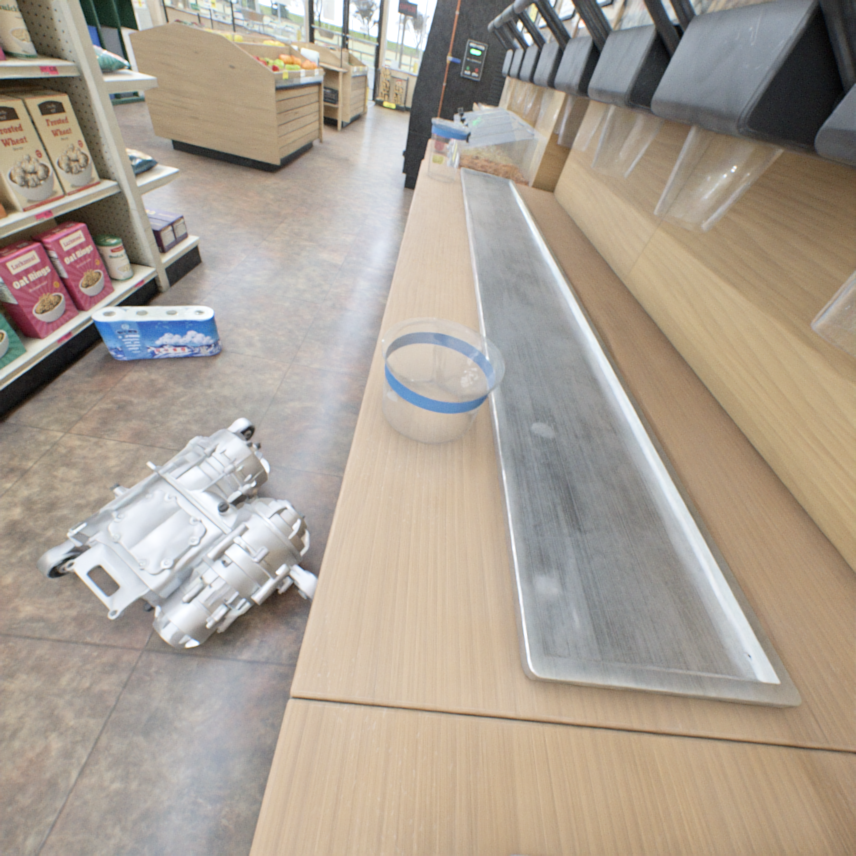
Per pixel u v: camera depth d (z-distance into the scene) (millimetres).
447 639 241
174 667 889
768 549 351
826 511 381
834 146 156
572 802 198
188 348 1620
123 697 835
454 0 3313
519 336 541
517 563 272
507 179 1310
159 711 830
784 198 484
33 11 1237
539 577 281
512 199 1154
